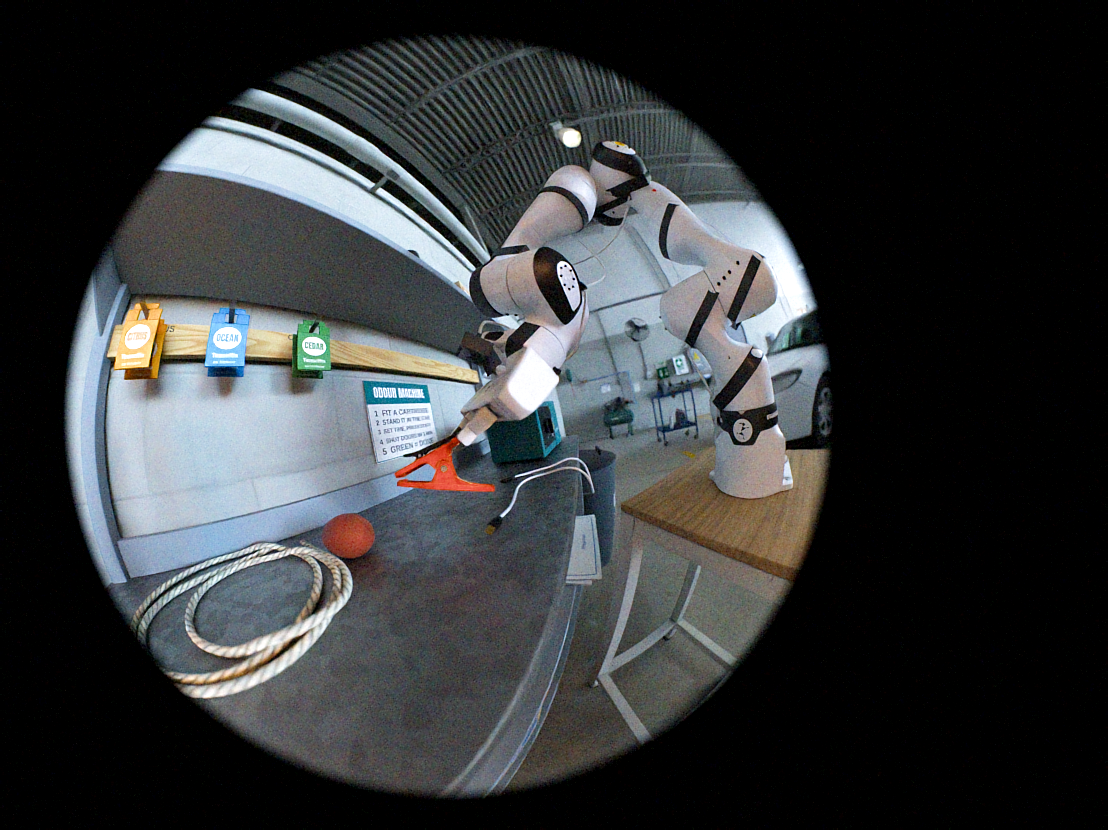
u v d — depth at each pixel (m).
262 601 0.104
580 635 0.479
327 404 0.422
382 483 0.462
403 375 0.642
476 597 0.127
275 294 0.290
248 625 0.068
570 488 0.295
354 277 0.338
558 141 1.410
